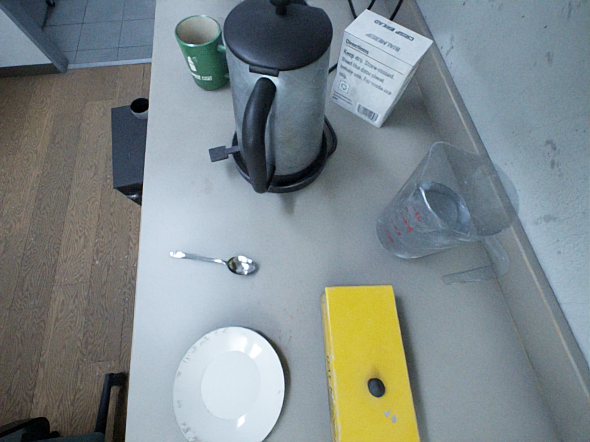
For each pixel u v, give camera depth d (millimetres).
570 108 277
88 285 1227
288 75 236
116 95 1633
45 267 1253
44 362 1113
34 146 1492
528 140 325
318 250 386
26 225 1325
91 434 678
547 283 315
